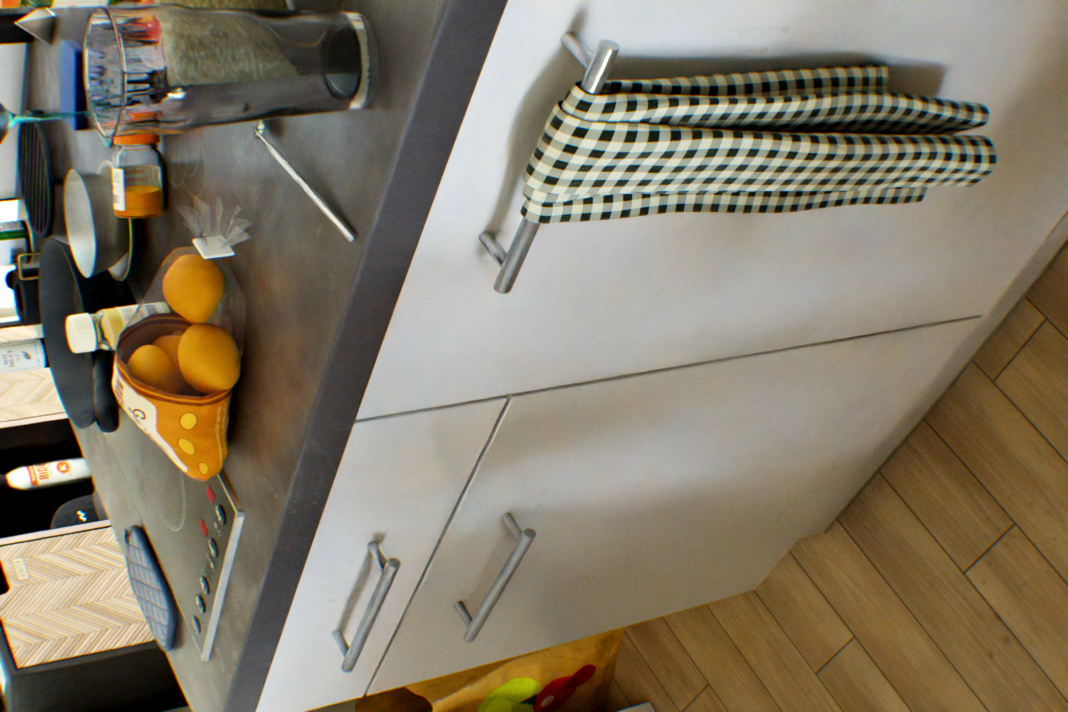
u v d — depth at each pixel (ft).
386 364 3.194
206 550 4.047
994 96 3.365
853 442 4.887
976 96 3.328
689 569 5.236
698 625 7.117
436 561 4.197
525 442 3.804
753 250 3.481
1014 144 3.613
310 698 4.701
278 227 3.094
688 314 3.607
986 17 3.062
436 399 3.417
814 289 3.796
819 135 2.794
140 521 4.797
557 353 3.484
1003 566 5.233
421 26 2.347
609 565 4.839
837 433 4.747
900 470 5.653
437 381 3.350
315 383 3.064
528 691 7.538
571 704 7.887
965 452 5.319
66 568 8.024
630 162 2.641
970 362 5.211
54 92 4.876
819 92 2.857
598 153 2.587
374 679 4.808
